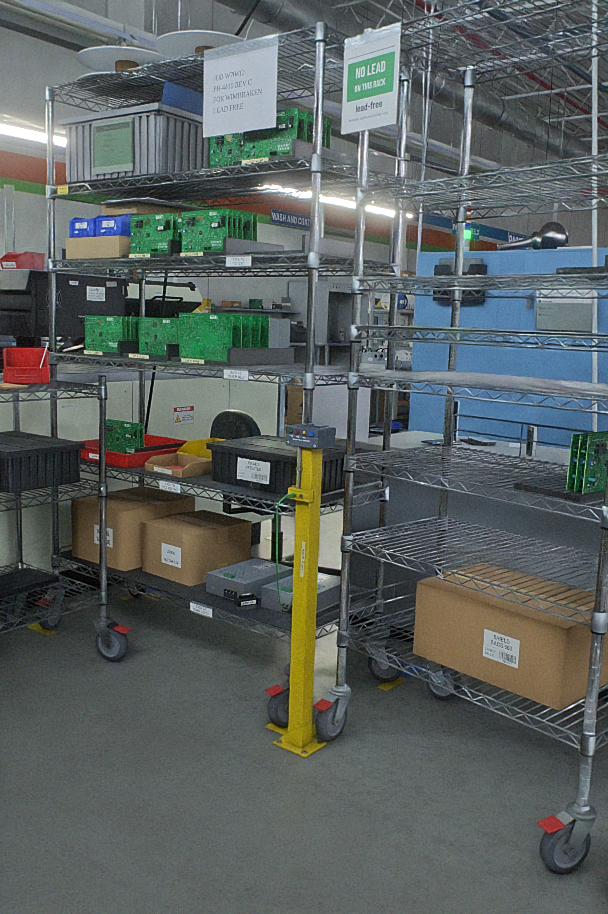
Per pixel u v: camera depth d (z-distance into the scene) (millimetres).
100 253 2852
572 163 1740
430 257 5087
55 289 3024
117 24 4765
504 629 2033
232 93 2392
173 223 2675
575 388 1973
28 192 9352
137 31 4877
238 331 2615
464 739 2451
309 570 2279
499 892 1791
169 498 3199
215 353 2627
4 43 8913
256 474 2593
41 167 9441
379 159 13485
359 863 1871
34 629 3183
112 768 2227
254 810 2059
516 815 2077
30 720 2473
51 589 3194
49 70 9371
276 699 2445
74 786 2136
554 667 1944
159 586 2843
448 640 2160
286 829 1987
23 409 3215
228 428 3503
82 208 9938
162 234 2689
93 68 2936
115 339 2955
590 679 1806
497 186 1884
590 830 2025
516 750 2397
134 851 1885
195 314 2658
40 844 1899
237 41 2597
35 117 9307
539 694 1979
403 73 2522
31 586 2891
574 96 15912
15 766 2220
